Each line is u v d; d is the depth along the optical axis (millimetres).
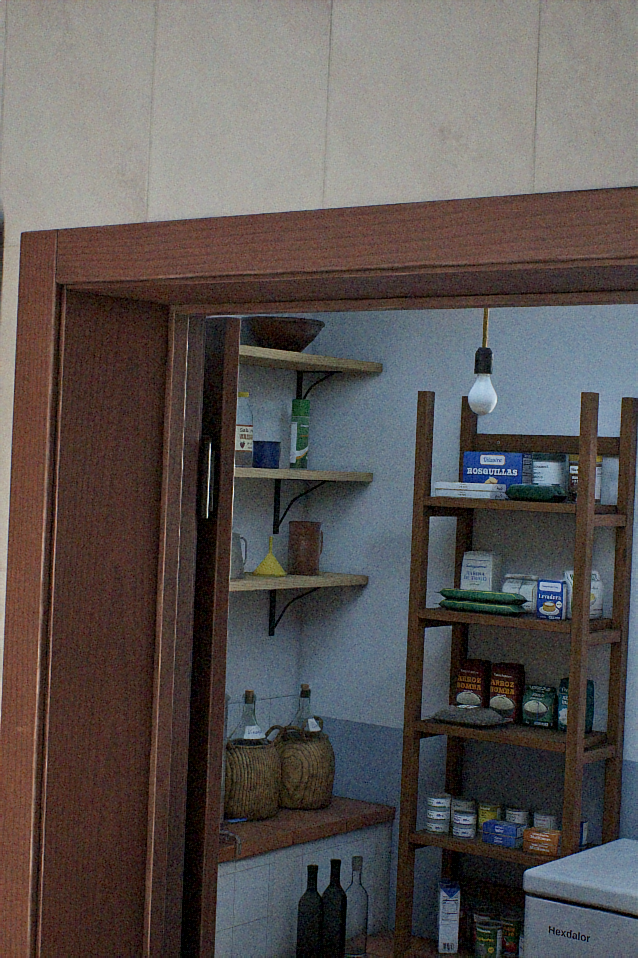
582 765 4492
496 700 4821
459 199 1659
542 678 4850
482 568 4857
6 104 2078
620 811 4691
